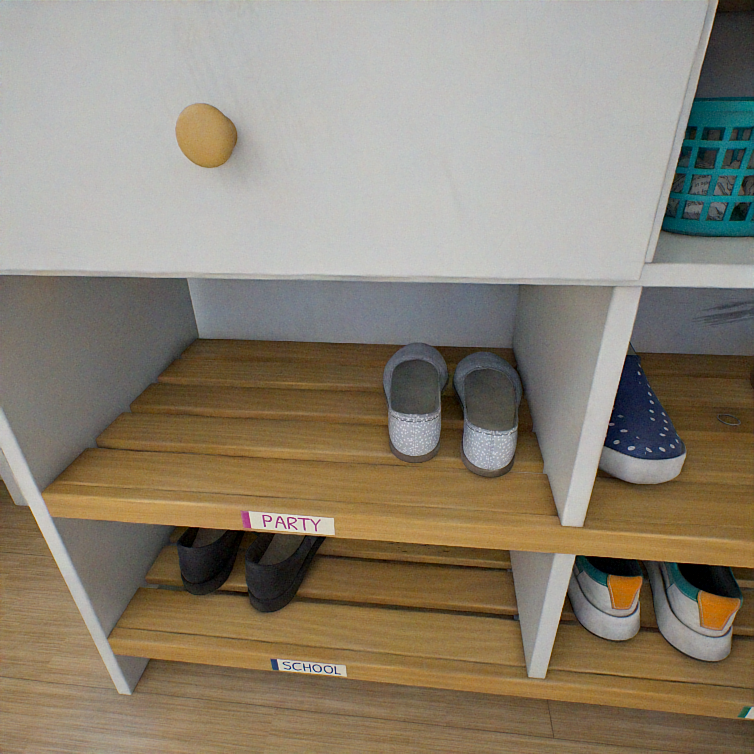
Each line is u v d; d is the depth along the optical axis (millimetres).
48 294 474
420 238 300
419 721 604
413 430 480
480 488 466
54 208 316
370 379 649
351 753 576
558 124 263
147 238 319
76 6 261
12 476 902
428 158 278
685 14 235
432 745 582
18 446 446
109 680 654
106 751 583
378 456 514
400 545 692
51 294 477
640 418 476
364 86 264
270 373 668
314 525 451
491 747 579
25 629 719
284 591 604
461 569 655
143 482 482
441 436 538
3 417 430
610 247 290
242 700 629
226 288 761
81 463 509
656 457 445
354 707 619
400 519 436
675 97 251
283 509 448
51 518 489
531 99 259
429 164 279
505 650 559
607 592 548
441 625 587
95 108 284
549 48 247
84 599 546
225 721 608
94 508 473
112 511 472
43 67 277
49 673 663
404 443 486
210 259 321
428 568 658
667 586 584
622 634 557
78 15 263
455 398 604
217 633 584
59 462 496
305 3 249
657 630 700
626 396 499
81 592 541
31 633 714
